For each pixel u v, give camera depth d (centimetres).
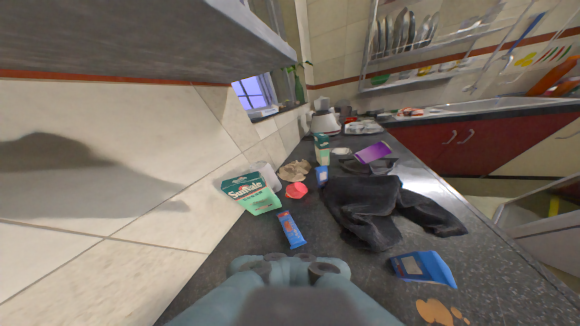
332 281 5.2
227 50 14.1
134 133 16.7
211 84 26.4
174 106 20.6
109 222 15.2
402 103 123.5
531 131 80.7
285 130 64.5
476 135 89.7
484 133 87.6
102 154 14.5
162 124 19.3
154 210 18.9
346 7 87.3
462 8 77.7
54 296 12.4
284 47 18.5
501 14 76.3
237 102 33.3
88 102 13.5
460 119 83.1
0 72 10.0
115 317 16.0
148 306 18.8
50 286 12.2
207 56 14.6
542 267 17.9
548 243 58.1
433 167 119.0
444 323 15.2
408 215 27.4
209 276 24.1
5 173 10.3
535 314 14.8
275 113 51.1
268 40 14.4
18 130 10.6
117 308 16.1
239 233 31.4
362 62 106.3
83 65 11.7
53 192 12.1
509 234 66.8
